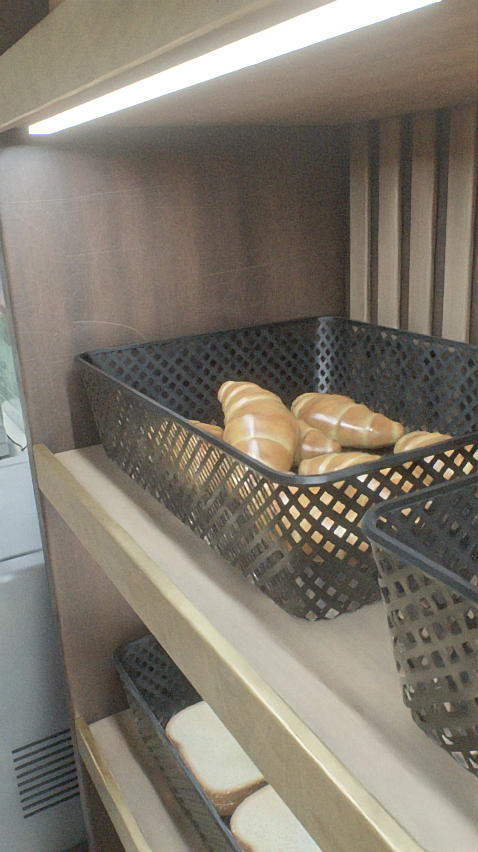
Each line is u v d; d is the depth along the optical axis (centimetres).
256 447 53.1
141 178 62.8
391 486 35.8
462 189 59.1
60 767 86.1
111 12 30.0
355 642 36.2
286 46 26.3
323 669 34.3
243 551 40.7
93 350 62.6
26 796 84.9
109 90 39.3
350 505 34.8
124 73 30.9
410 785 27.5
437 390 60.6
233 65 29.7
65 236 60.9
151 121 57.4
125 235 63.4
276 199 69.9
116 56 30.5
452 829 25.5
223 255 68.6
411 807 26.5
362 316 73.9
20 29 55.3
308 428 58.5
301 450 56.9
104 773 66.4
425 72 38.7
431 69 37.8
